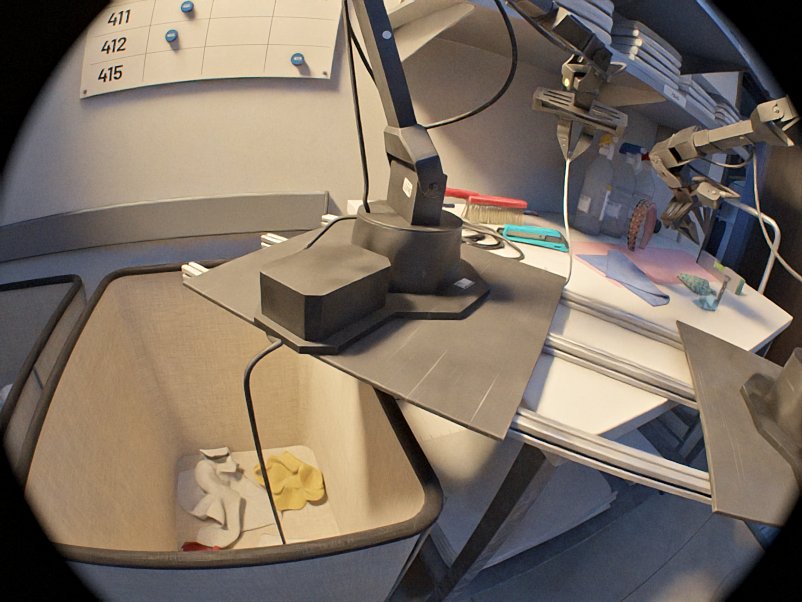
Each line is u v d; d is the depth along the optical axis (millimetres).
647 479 252
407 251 398
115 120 570
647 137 1153
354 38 346
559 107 482
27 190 519
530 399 347
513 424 292
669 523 1085
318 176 847
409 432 462
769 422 277
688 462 1115
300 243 535
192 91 623
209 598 326
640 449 1153
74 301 614
